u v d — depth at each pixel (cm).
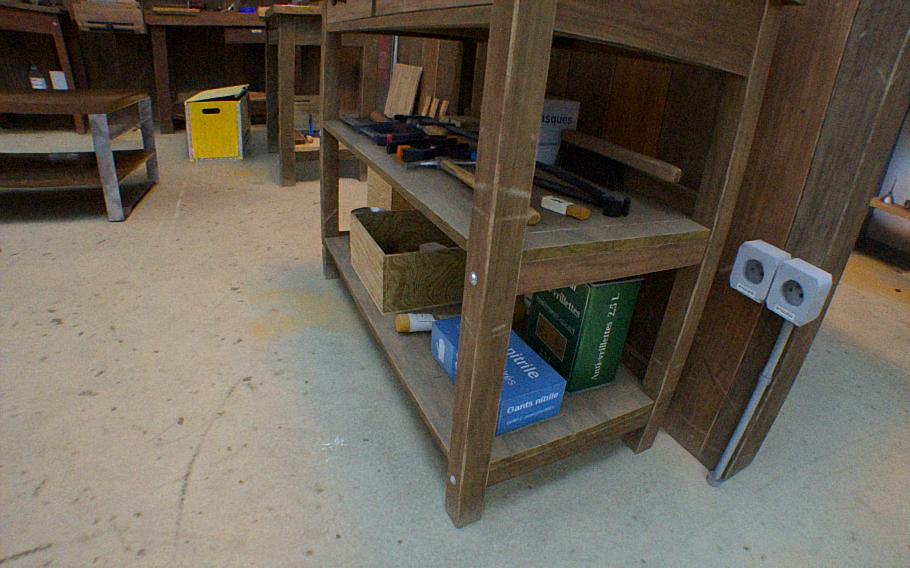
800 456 87.4
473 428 59.5
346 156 220.3
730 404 78.0
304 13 178.4
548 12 39.6
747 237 71.6
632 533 70.1
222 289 123.6
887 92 49.8
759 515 73.7
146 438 74.0
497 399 59.1
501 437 70.0
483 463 63.9
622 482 80.0
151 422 77.5
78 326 98.9
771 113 64.2
